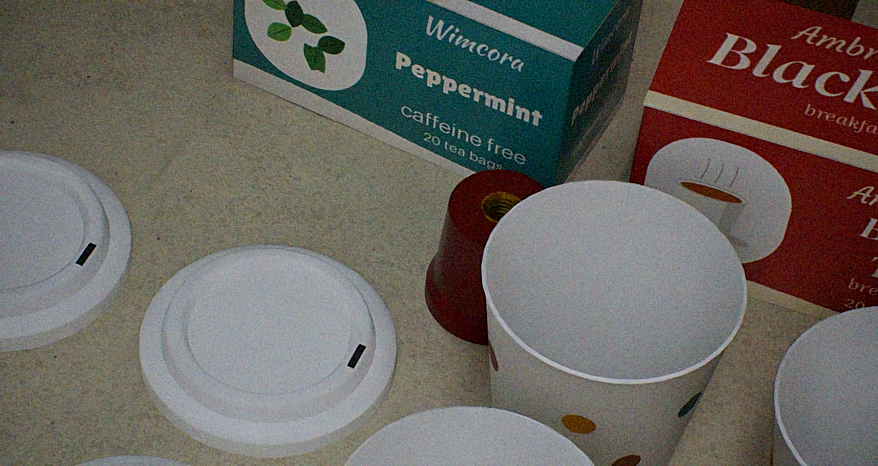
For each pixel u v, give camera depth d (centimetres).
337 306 77.3
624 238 72.5
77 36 86.7
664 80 76.3
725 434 76.4
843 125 75.5
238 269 77.8
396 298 79.3
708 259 70.8
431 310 78.7
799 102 76.1
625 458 69.8
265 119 84.5
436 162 83.4
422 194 82.6
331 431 74.4
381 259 80.4
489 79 79.2
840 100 76.3
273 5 82.0
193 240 80.3
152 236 80.3
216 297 77.1
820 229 76.9
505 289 71.7
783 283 79.3
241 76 85.5
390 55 80.7
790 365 67.4
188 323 76.3
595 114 82.4
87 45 86.4
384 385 75.8
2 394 75.2
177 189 81.9
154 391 75.0
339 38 81.4
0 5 87.5
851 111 76.0
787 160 75.2
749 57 77.3
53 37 86.5
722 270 70.2
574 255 72.9
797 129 75.2
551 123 79.2
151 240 80.2
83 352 76.6
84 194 79.2
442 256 77.2
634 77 87.5
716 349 67.1
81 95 84.6
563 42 77.1
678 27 78.1
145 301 78.3
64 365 76.2
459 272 76.5
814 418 70.8
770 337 79.4
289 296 77.4
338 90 83.3
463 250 75.8
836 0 89.2
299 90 84.4
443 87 80.5
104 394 75.5
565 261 73.0
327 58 82.4
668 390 67.0
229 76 85.9
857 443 72.3
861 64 77.5
